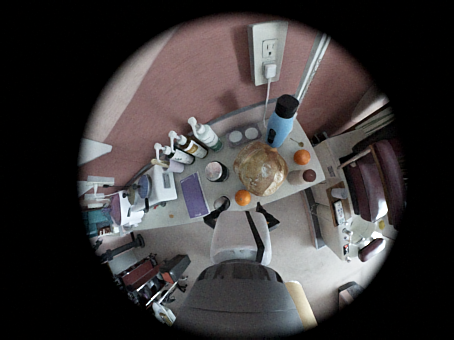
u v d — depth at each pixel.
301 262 0.926
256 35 0.066
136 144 0.205
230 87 0.181
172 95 0.143
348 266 0.728
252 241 0.100
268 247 0.093
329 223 0.632
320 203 0.802
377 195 0.270
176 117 0.205
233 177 0.341
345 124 0.610
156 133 0.217
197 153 0.311
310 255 0.916
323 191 0.714
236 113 0.264
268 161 0.227
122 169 0.257
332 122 0.520
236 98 0.221
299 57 0.116
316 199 0.865
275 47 0.085
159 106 0.150
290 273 0.928
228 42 0.082
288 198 1.079
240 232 0.114
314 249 0.918
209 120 0.274
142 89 0.096
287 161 0.313
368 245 0.375
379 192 0.267
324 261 0.850
